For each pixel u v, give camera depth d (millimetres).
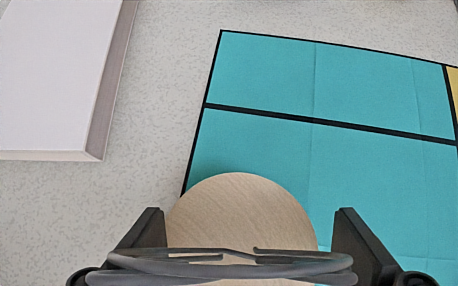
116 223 161
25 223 162
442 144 169
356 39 208
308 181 165
